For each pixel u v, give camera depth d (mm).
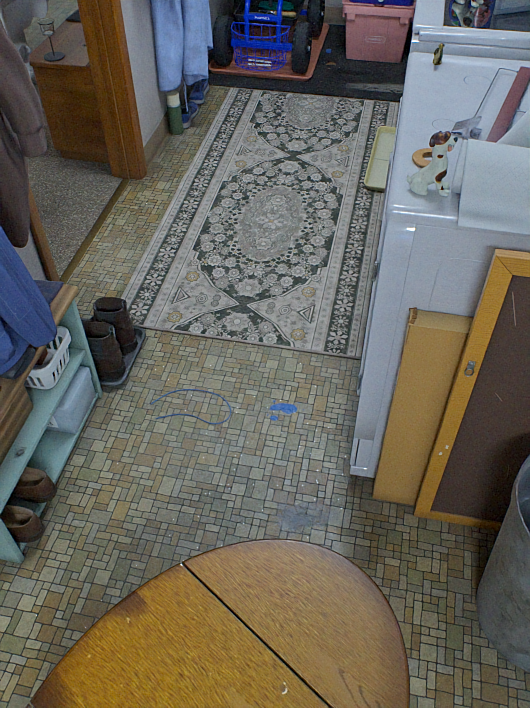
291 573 1227
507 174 1149
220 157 3026
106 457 1935
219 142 3111
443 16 1710
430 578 1682
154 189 2864
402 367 1433
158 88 2976
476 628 1597
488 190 1173
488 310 1227
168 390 2105
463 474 1625
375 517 1799
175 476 1890
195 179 2895
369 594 1201
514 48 1629
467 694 1499
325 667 1113
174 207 2760
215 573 1225
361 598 1196
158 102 3001
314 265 2508
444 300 1337
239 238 2623
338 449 1949
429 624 1605
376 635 1151
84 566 1710
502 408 1423
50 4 4301
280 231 2652
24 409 1726
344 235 2631
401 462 1687
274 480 1879
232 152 3056
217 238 2624
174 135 3162
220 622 1164
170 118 3103
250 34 3934
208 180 2898
